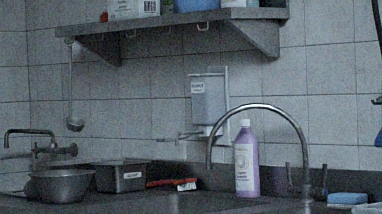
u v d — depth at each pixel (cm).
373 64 300.1
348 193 301.4
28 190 349.6
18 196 357.9
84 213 330.0
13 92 446.7
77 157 424.2
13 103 446.7
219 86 351.2
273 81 332.7
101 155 410.6
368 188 301.3
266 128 336.2
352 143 307.7
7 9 445.2
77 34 374.7
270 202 317.3
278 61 330.5
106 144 407.6
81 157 421.9
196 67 362.4
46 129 442.0
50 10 435.3
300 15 322.0
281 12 323.1
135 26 347.1
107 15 375.7
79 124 379.5
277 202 316.6
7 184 444.5
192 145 366.1
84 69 417.3
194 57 363.1
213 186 355.4
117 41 396.3
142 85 387.5
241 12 312.2
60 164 383.7
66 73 427.8
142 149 389.3
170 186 374.0
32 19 446.9
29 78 451.1
